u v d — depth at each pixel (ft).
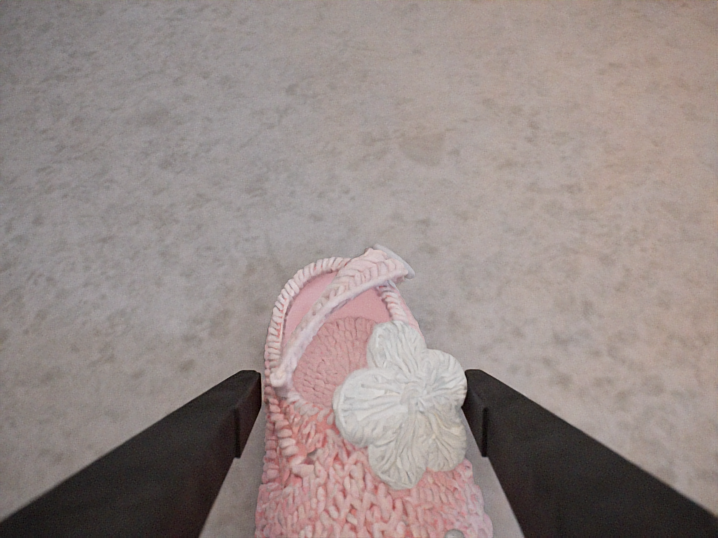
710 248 0.607
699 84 0.751
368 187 0.706
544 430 0.339
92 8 1.015
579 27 0.845
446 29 0.875
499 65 0.814
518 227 0.648
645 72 0.775
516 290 0.602
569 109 0.749
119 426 0.560
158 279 0.657
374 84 0.817
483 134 0.738
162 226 0.703
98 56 0.928
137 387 0.582
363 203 0.692
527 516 0.293
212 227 0.694
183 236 0.691
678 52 0.791
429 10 0.908
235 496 0.510
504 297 0.598
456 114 0.765
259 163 0.749
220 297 0.634
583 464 0.293
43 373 0.602
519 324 0.579
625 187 0.666
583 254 0.619
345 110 0.792
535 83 0.784
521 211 0.661
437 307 0.600
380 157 0.733
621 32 0.828
